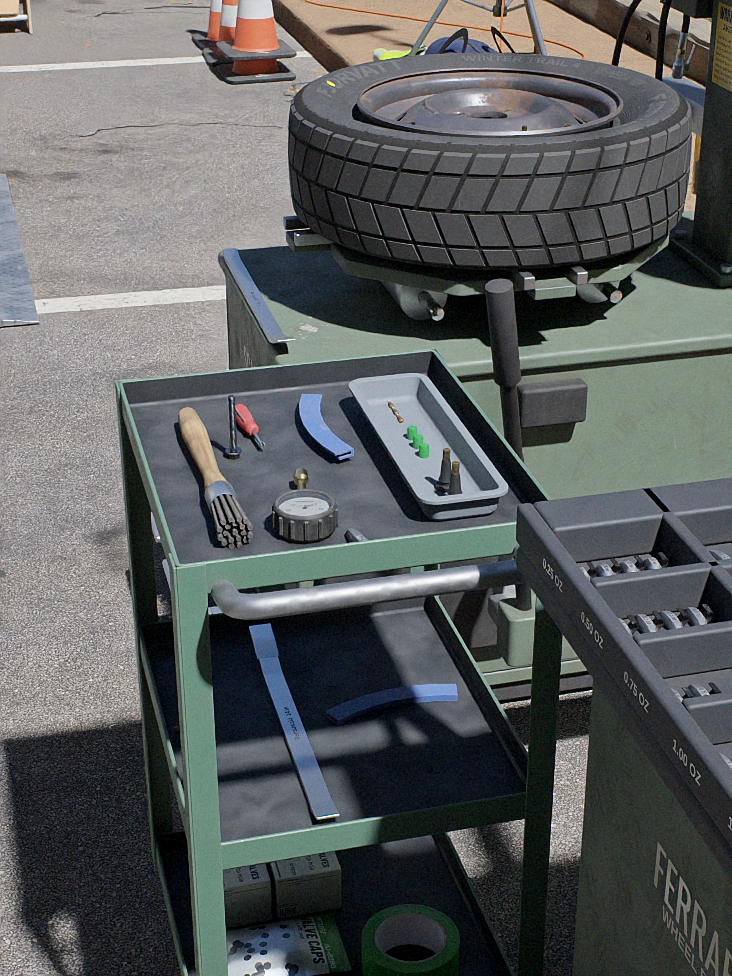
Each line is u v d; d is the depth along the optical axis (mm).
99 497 3248
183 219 4817
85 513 3189
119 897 2211
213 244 4616
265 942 1916
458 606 2447
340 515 1582
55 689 2652
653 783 1300
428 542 1490
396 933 1932
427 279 2294
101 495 3256
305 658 1926
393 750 1765
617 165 2219
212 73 6456
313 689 1869
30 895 2215
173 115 5882
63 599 2902
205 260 4496
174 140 5585
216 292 4274
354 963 1916
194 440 1678
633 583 1253
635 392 2395
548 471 2418
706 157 2599
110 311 4155
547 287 2248
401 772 1731
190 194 5036
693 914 1251
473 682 1869
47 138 5614
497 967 1907
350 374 1861
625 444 2431
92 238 4666
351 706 1823
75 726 2561
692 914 1254
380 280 2336
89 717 2582
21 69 6528
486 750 1765
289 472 1665
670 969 1311
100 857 2284
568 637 1274
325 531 1531
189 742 1517
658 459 2457
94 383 3750
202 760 1529
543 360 2322
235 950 1914
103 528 3134
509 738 1757
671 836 1277
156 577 2969
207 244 4616
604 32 6635
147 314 4135
